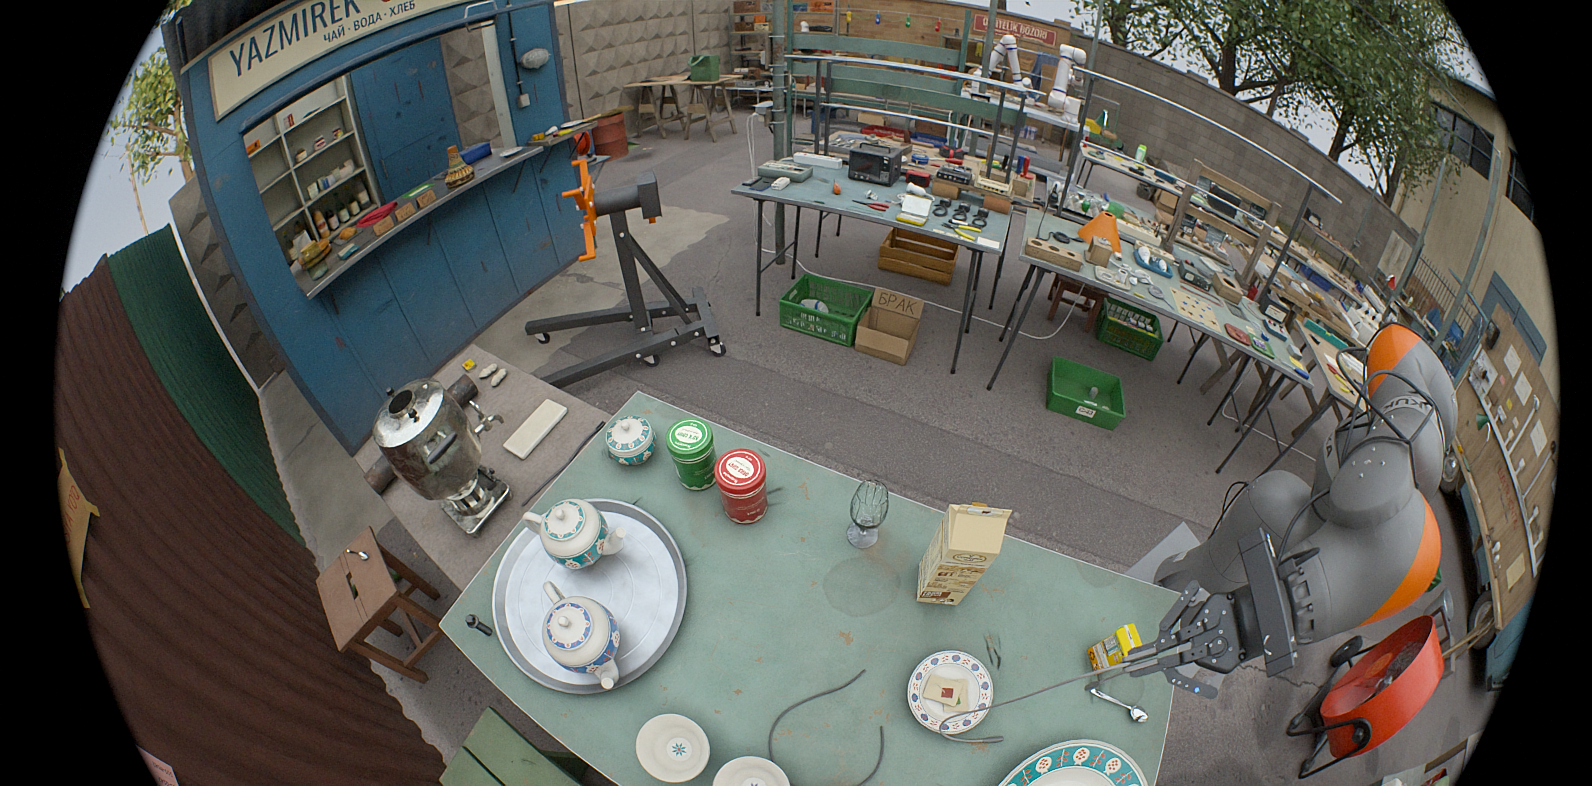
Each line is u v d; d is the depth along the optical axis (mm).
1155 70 5095
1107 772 481
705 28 5480
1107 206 1965
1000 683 639
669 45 5085
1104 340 2443
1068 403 1995
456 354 2305
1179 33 4404
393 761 622
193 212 926
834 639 705
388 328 1813
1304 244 4756
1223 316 1432
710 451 846
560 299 2659
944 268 2696
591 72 4261
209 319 1327
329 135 1805
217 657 252
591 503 848
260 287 1017
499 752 722
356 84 1726
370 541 1015
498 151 2166
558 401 1273
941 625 717
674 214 3468
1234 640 269
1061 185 2234
